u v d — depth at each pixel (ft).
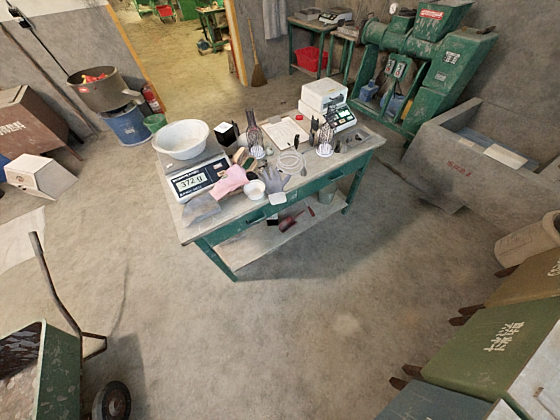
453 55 5.182
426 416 2.165
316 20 9.065
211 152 3.028
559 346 1.900
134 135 8.047
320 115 3.702
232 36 9.692
